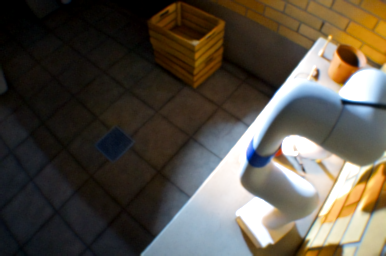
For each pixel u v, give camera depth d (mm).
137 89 1742
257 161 404
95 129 1578
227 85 1774
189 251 635
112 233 1266
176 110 1661
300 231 663
